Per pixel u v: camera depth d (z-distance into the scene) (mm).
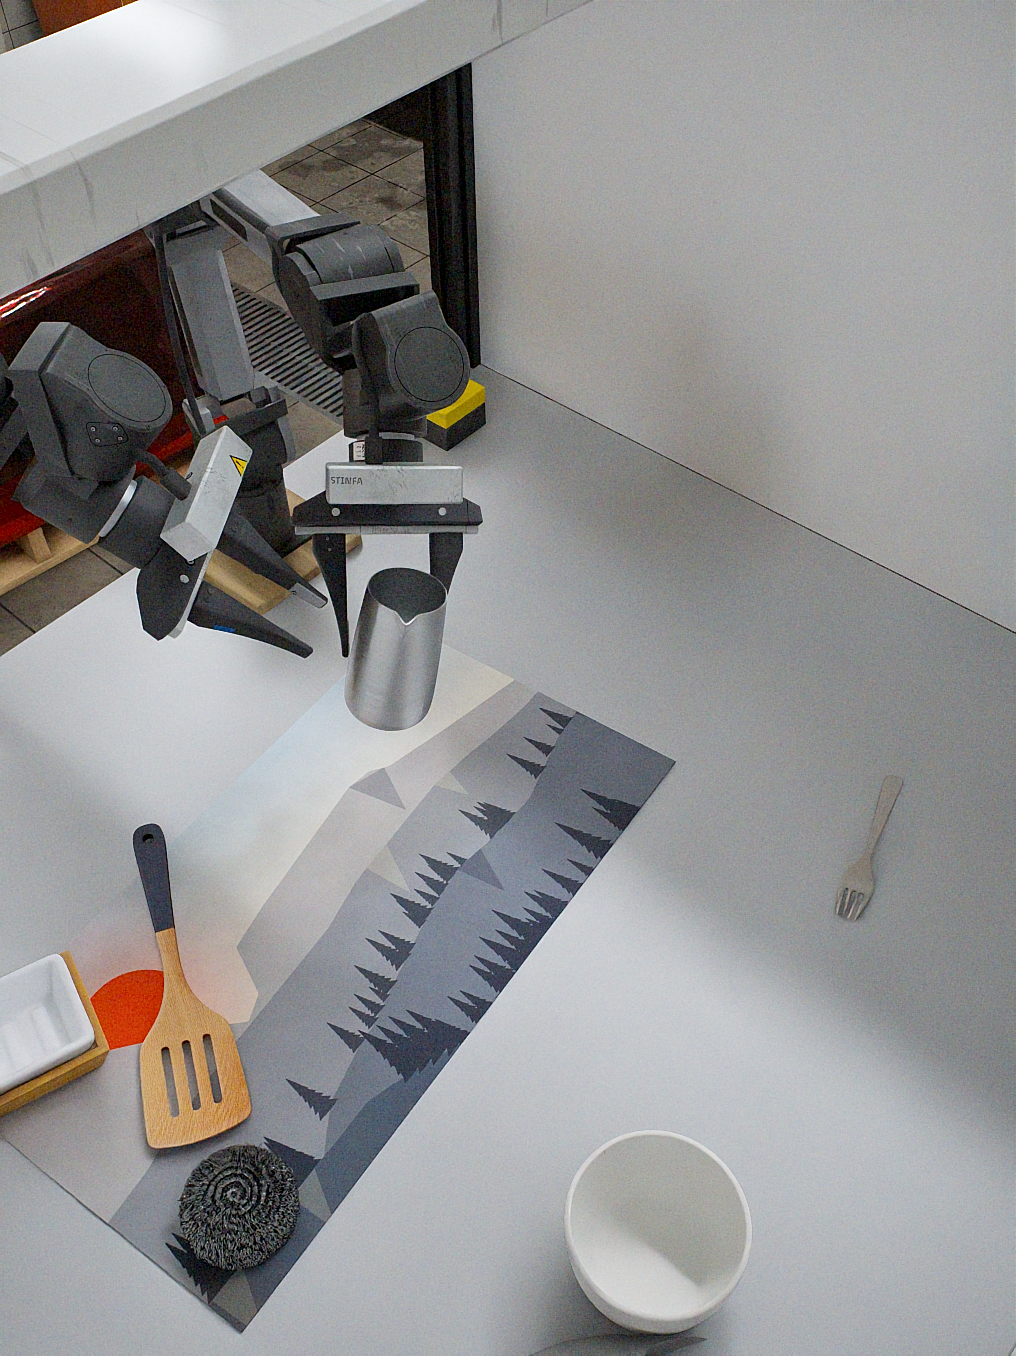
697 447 1449
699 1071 1000
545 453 1498
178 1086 984
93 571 2505
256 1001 1041
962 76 1019
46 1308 892
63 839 1149
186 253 1147
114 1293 898
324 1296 895
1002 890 1104
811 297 1233
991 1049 1009
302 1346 874
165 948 1065
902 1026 1023
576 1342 843
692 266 1306
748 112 1163
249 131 205
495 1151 960
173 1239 919
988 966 1057
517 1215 930
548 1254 912
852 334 1226
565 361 1511
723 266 1280
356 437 943
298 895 1106
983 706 1239
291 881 1115
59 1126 975
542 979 1053
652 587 1351
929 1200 934
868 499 1329
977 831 1144
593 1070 1001
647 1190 925
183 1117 967
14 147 184
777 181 1184
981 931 1078
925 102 1051
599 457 1492
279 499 1325
